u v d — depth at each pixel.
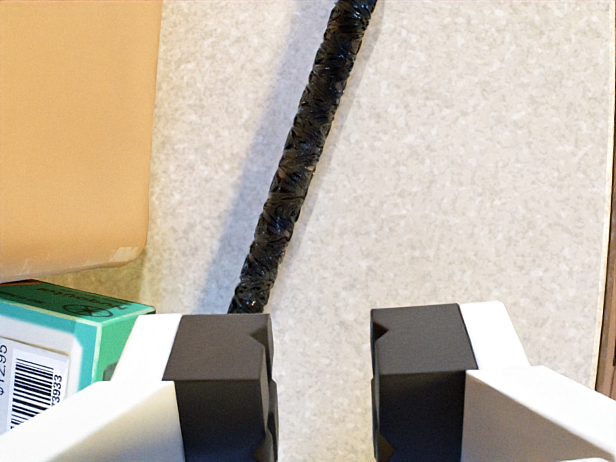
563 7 0.223
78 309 0.223
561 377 0.075
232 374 0.080
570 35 0.223
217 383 0.079
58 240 0.193
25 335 0.216
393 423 0.080
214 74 0.245
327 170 0.238
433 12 0.231
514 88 0.227
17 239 0.174
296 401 0.242
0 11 0.161
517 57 0.227
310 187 0.240
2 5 0.162
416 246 0.234
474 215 0.230
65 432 0.069
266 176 0.242
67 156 0.197
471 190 0.230
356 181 0.237
